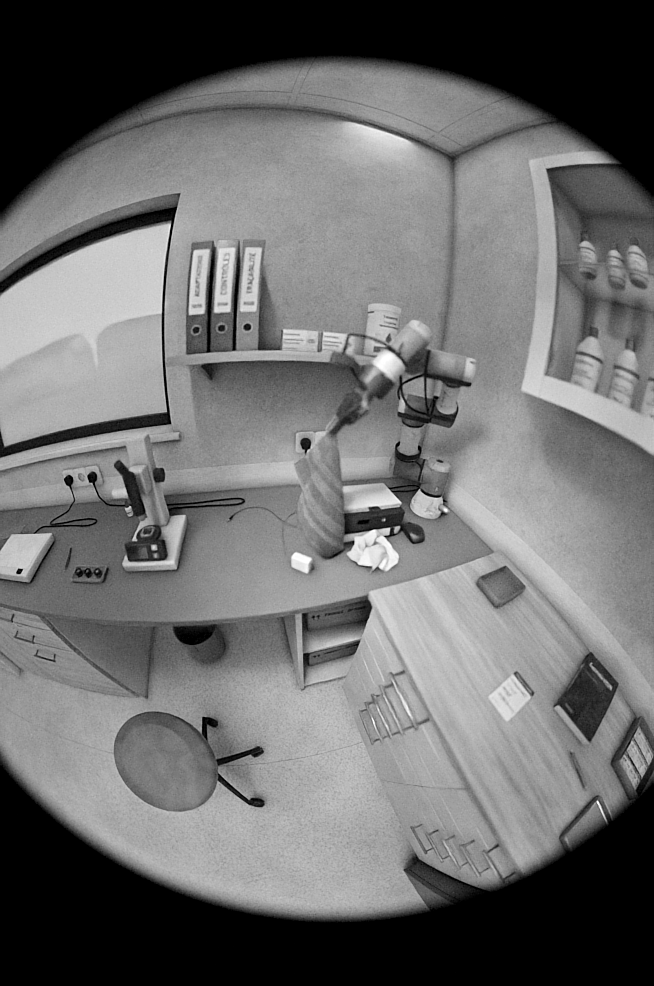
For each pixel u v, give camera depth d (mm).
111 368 675
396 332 686
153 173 222
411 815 331
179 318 601
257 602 549
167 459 826
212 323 484
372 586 624
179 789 247
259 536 750
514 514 689
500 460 731
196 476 898
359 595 597
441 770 287
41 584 389
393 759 493
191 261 380
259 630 1320
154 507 639
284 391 845
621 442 336
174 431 786
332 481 584
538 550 598
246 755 634
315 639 865
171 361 489
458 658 426
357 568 676
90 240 323
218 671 1050
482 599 564
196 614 490
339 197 494
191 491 921
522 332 547
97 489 765
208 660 1072
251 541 727
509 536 710
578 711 226
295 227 539
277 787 568
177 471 862
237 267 450
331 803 517
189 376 712
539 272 267
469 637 470
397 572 671
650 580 245
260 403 841
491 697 335
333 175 429
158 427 826
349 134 293
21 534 462
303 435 941
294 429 930
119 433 766
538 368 352
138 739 332
